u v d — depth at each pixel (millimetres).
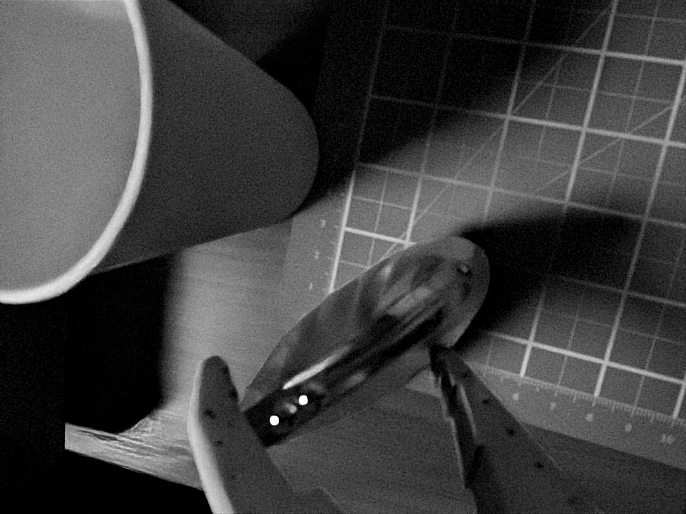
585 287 183
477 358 196
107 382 253
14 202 154
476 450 122
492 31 185
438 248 167
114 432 254
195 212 134
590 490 192
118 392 251
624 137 176
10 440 210
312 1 207
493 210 190
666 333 177
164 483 1128
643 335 179
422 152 196
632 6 172
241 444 119
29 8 142
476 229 193
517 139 186
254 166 153
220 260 229
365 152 202
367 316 148
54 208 164
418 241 199
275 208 187
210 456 117
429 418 207
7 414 207
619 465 188
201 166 125
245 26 216
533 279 188
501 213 189
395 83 197
